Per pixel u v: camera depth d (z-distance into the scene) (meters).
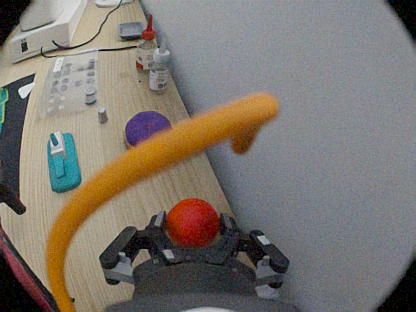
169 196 0.260
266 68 0.215
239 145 0.057
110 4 0.593
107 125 0.298
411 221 0.087
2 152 0.211
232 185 0.335
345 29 0.116
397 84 0.091
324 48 0.142
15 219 0.171
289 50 0.179
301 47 0.164
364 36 0.103
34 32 0.300
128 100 0.337
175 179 0.276
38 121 0.266
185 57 0.417
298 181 0.204
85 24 0.491
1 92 0.245
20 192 0.195
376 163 0.120
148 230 0.172
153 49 0.353
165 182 0.270
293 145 0.203
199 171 0.291
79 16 0.468
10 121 0.245
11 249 0.077
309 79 0.167
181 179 0.278
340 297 0.147
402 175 0.098
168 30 0.492
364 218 0.132
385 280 0.099
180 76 0.462
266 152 0.245
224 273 0.093
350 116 0.137
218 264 0.123
